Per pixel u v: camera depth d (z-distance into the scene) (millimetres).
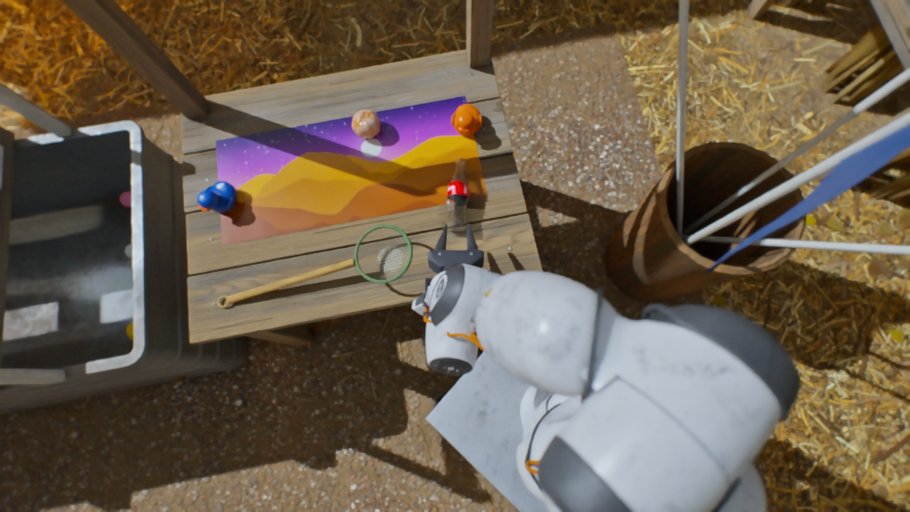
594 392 378
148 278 1182
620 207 1732
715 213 1380
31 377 1004
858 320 1606
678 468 314
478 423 996
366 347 1633
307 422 1576
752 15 1910
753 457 334
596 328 367
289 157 1145
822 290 1635
